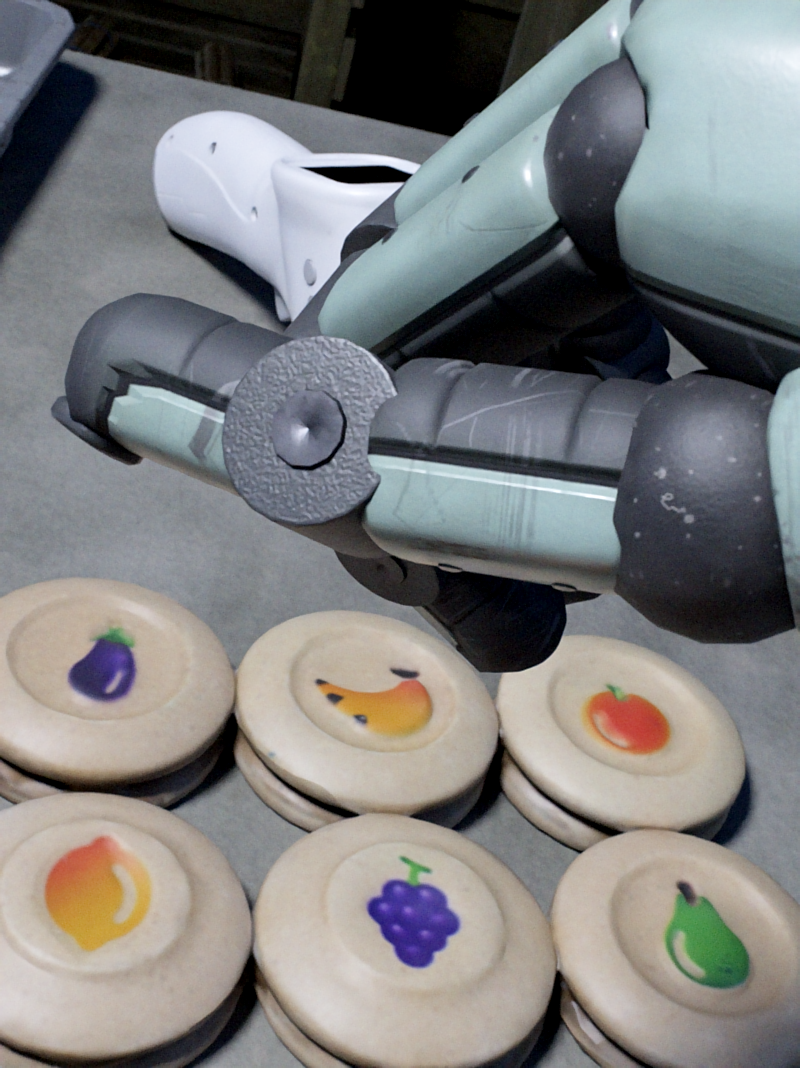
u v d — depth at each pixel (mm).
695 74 114
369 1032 306
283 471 132
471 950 321
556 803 377
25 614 368
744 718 429
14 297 508
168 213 547
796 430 114
